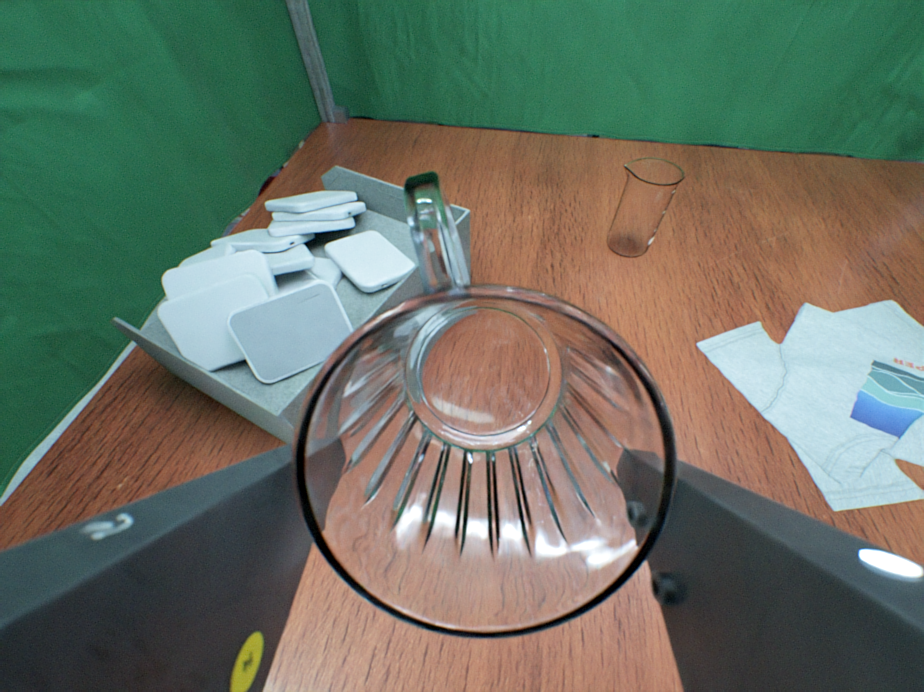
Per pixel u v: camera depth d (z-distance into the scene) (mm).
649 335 531
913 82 713
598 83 788
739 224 680
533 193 730
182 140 558
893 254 636
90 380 469
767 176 772
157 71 504
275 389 394
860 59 693
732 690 60
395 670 321
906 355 503
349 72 838
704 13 676
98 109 441
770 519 59
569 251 633
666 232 665
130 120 478
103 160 457
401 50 792
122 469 416
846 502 401
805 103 756
